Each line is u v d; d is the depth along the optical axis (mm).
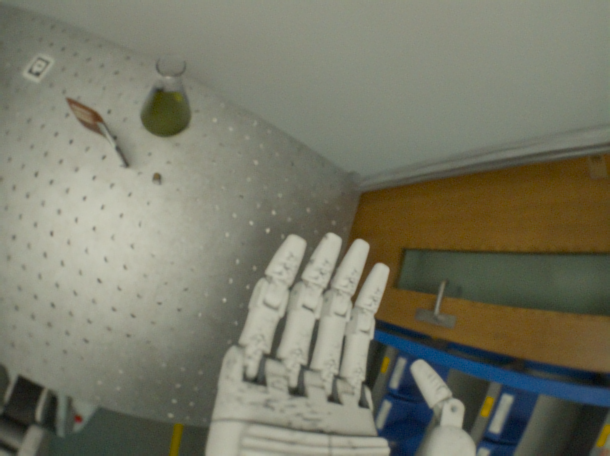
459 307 702
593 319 334
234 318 617
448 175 569
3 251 311
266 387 86
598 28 113
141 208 511
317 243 761
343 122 589
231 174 630
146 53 487
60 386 352
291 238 125
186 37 424
